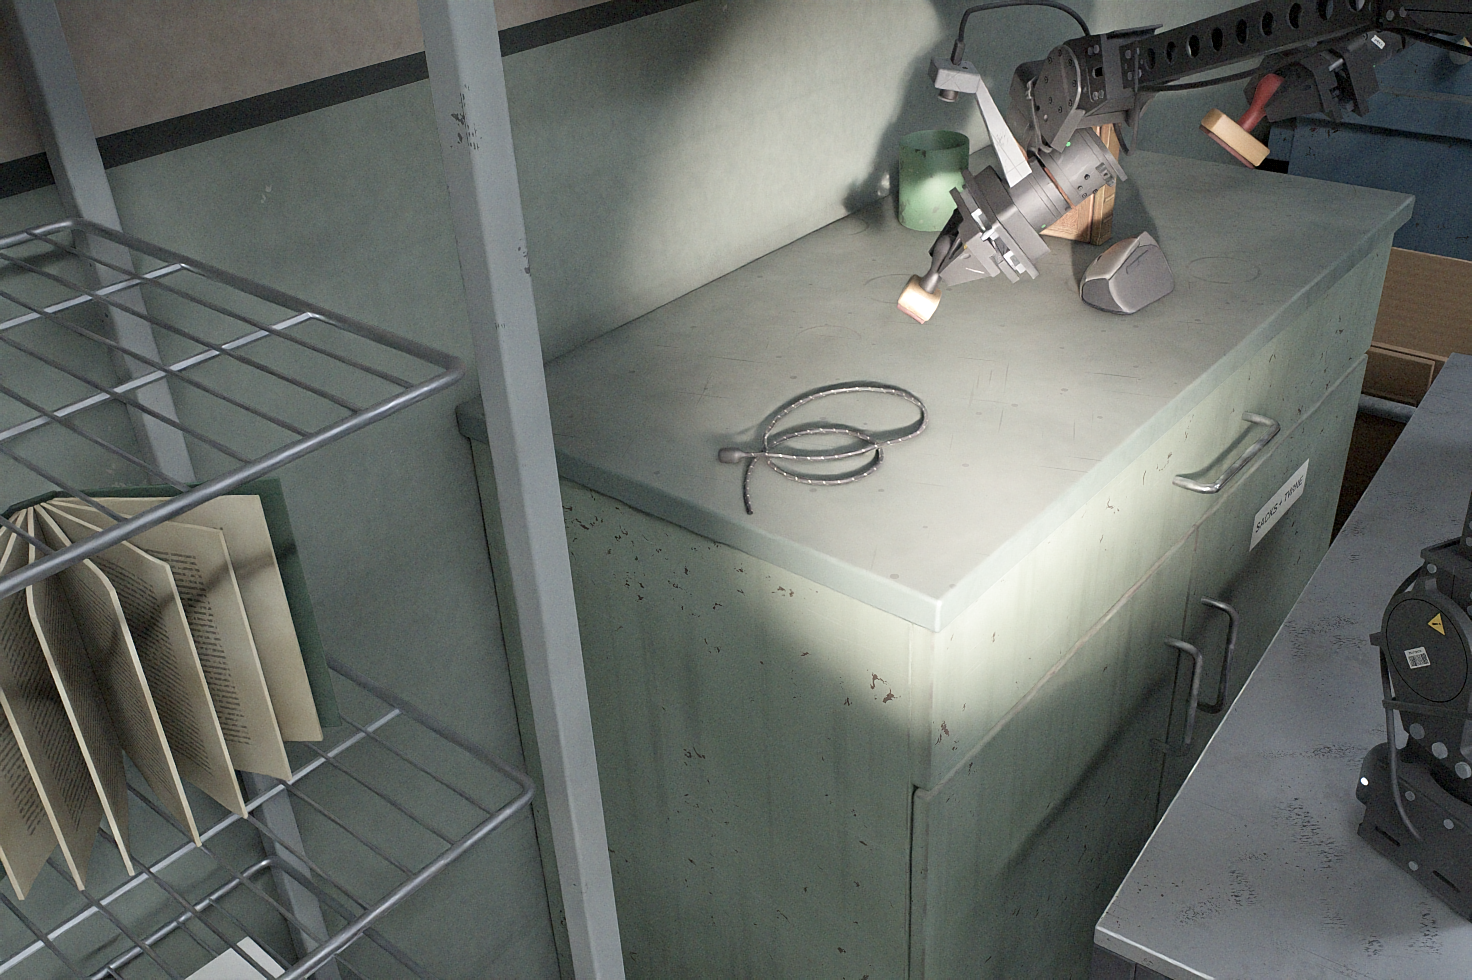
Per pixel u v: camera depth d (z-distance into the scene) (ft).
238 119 3.352
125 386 2.254
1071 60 3.555
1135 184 5.579
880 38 5.276
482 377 2.254
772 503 3.583
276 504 2.608
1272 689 3.445
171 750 2.732
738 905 4.382
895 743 3.539
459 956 4.985
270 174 3.461
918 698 3.418
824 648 3.561
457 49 1.948
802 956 4.264
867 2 5.145
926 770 3.516
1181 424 4.181
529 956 5.316
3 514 2.510
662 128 4.500
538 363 2.253
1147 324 4.421
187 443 3.509
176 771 2.505
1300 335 4.845
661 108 4.468
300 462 3.794
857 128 5.338
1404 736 3.278
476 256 2.124
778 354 4.362
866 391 4.110
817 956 4.209
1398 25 2.553
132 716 2.587
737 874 4.306
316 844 4.274
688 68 4.510
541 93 4.061
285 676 2.757
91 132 2.948
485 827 2.621
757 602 3.660
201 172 3.320
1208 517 4.670
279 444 3.723
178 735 2.676
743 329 4.540
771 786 3.982
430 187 3.853
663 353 4.409
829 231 5.288
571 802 2.689
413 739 4.464
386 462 4.028
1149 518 4.215
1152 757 5.013
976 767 3.746
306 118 3.492
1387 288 7.215
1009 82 6.120
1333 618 3.683
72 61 3.016
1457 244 7.885
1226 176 5.607
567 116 4.166
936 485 3.622
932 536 3.412
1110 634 4.260
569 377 4.290
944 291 4.732
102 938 3.769
